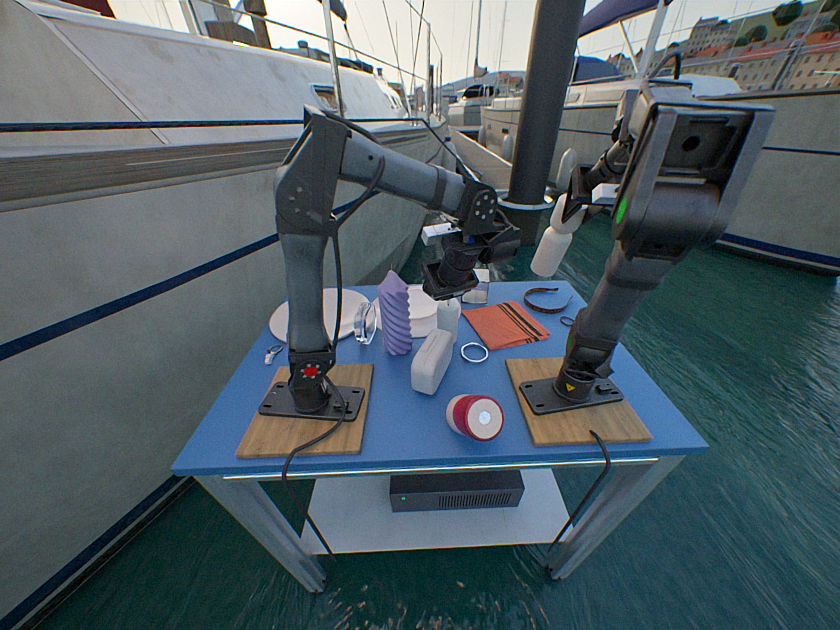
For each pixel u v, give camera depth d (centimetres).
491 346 70.5
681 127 28.9
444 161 414.2
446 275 54.9
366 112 266.3
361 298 87.7
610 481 69.1
